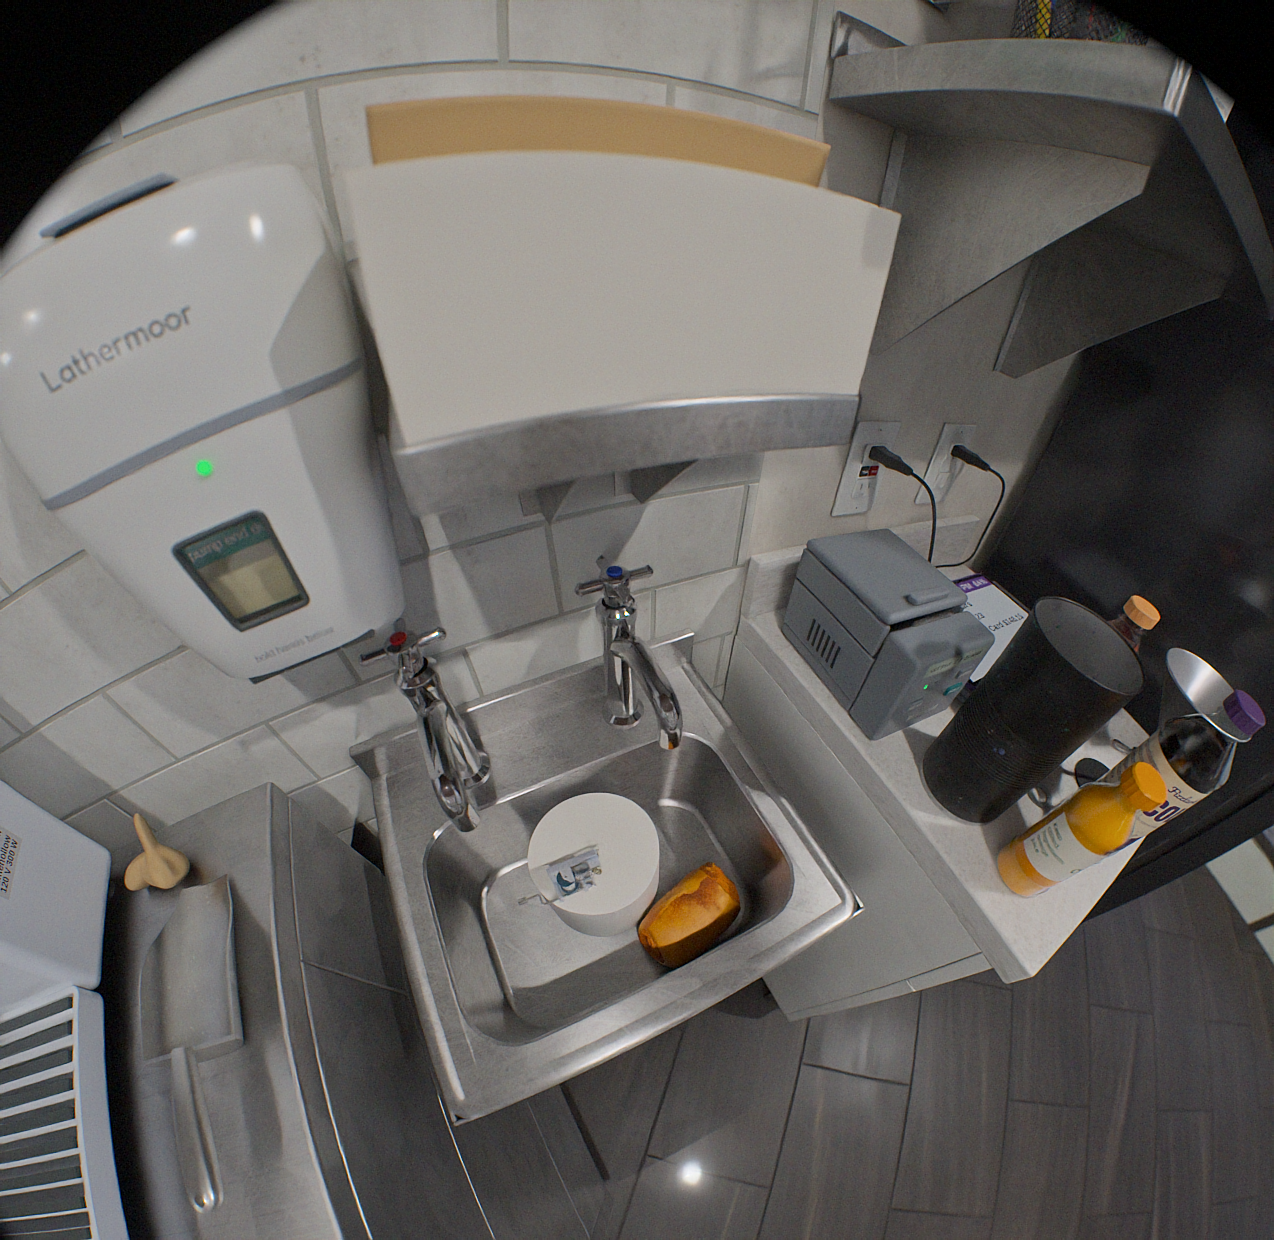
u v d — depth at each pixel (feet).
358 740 1.397
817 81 0.524
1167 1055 3.161
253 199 0.276
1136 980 3.653
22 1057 0.479
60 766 0.786
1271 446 0.934
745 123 0.426
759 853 1.594
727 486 1.385
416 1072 1.210
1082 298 1.011
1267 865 3.649
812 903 1.350
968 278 0.781
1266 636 1.205
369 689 1.285
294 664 0.816
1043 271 1.064
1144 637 1.721
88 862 0.749
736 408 0.686
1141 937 3.927
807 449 1.407
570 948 1.598
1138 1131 2.775
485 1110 0.965
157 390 0.342
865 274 0.573
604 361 0.549
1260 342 0.789
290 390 0.464
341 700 1.255
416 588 1.138
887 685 1.342
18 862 0.531
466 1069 1.020
